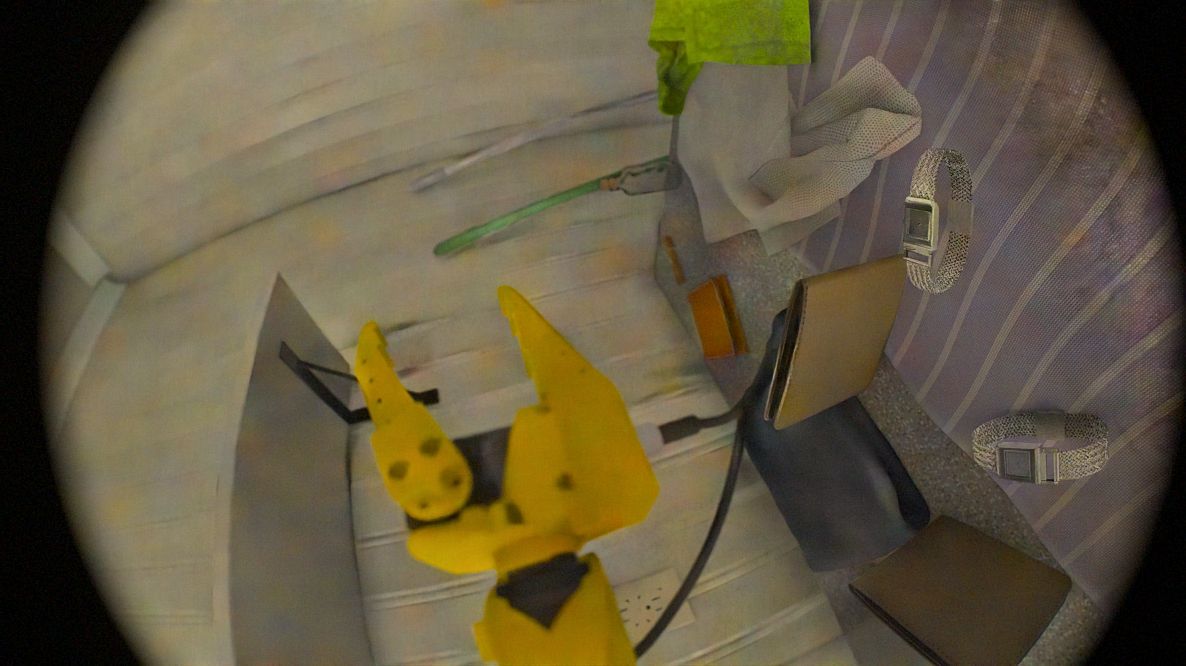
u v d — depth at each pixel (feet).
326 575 1.052
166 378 1.750
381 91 2.531
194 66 1.598
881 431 0.897
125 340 1.931
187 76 1.614
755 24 0.815
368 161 2.936
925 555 0.619
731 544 1.415
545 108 3.192
